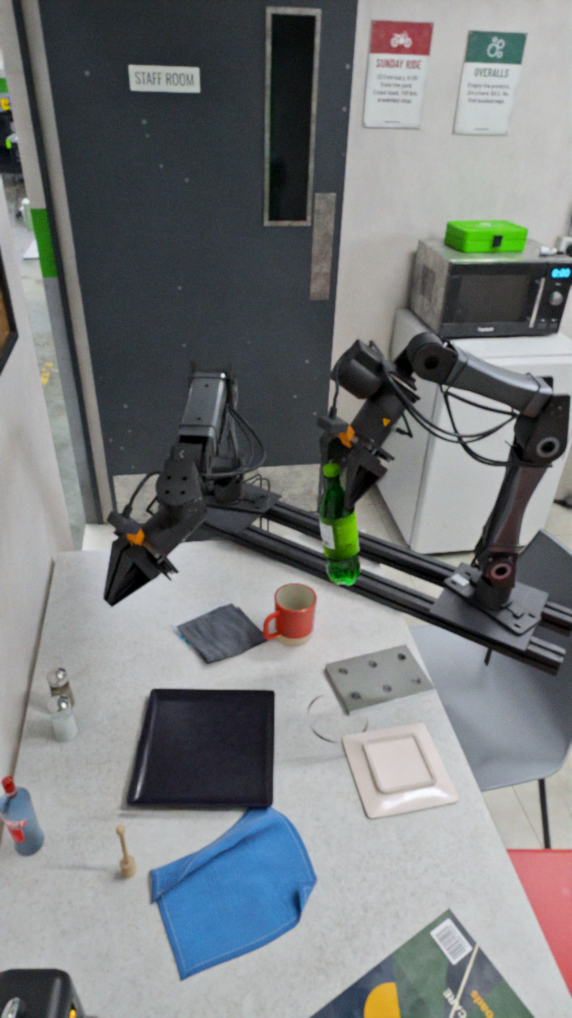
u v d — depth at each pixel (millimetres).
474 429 2323
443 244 2390
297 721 1119
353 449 1015
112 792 1001
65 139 1949
